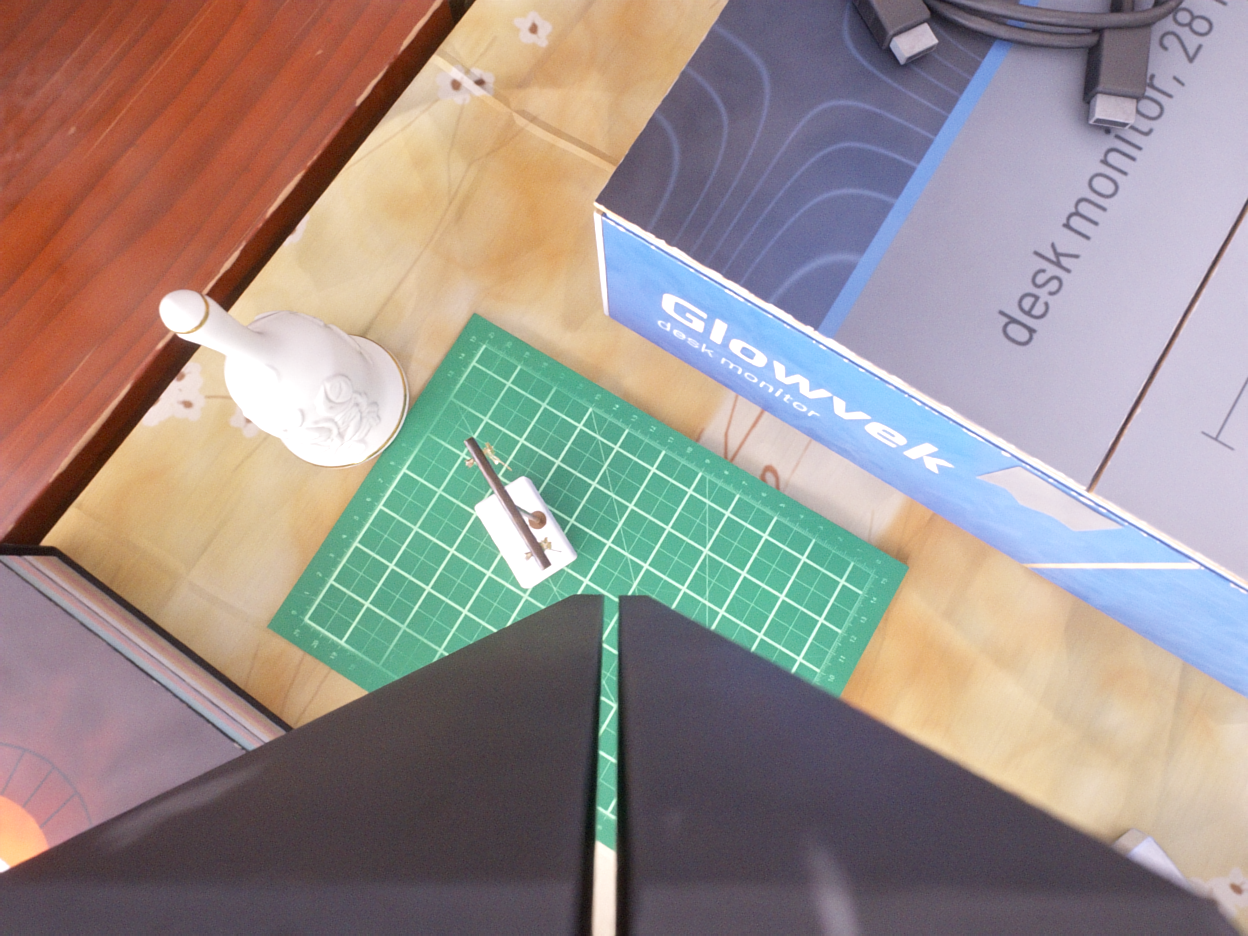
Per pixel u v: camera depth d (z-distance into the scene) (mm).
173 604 413
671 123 308
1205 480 284
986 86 310
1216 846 391
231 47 454
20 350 426
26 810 350
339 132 449
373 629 407
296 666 408
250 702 403
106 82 451
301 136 445
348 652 406
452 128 453
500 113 456
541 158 452
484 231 445
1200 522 282
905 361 292
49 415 421
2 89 451
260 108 448
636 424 424
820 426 395
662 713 54
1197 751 398
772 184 304
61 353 426
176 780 352
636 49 463
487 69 459
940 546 415
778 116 308
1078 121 307
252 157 443
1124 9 304
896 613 410
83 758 354
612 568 411
